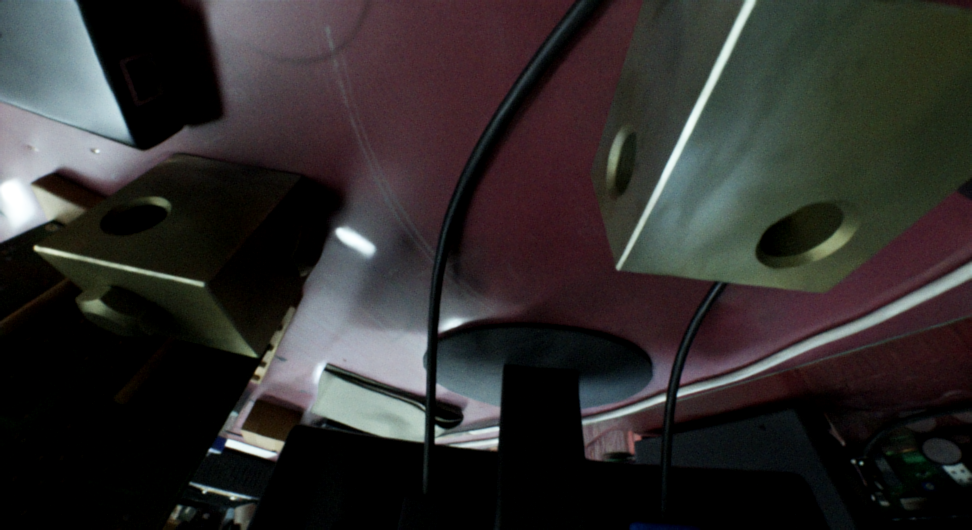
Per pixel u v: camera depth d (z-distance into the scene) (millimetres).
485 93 104
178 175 123
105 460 116
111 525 106
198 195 117
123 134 104
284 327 216
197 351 166
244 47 100
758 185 62
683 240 75
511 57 96
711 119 55
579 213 135
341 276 185
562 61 95
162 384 145
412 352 244
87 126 103
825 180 59
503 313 193
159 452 128
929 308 149
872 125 51
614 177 98
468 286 178
